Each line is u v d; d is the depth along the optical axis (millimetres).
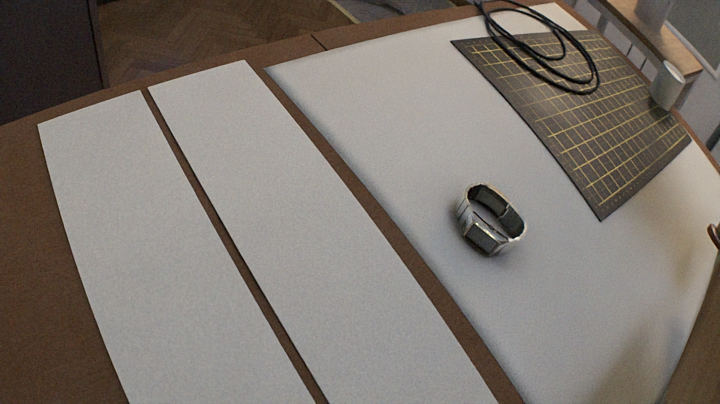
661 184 400
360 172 390
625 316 293
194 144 402
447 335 296
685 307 287
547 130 438
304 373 283
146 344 290
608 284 316
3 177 375
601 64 557
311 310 310
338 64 484
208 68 471
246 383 276
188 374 279
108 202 361
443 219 362
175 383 275
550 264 332
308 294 318
